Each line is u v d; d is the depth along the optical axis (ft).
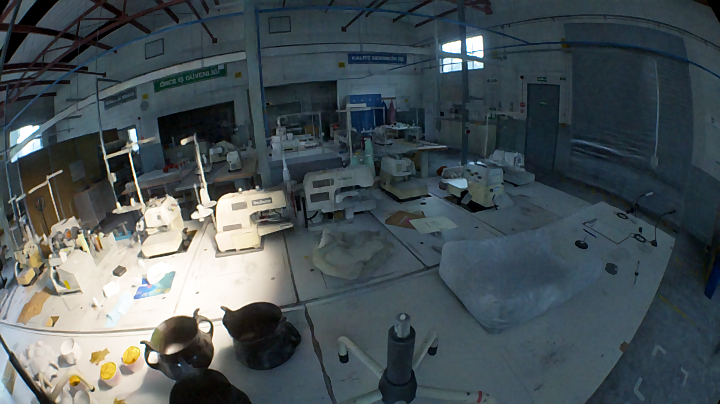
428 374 2.207
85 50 13.050
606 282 2.814
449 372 2.191
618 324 2.067
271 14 23.434
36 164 7.002
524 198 5.996
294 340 2.377
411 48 8.001
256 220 4.585
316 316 3.073
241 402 1.681
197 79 23.407
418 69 31.360
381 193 6.883
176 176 11.990
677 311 3.340
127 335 2.461
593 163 13.576
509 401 1.747
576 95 13.536
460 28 11.203
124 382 1.795
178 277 3.760
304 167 11.241
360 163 6.095
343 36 26.969
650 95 7.781
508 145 21.486
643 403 1.923
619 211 4.869
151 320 2.780
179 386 1.589
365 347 2.599
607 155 12.323
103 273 3.713
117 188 18.124
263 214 4.851
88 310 2.677
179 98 23.456
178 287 3.511
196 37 21.561
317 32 25.907
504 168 6.538
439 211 5.611
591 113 12.778
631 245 3.463
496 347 2.361
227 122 35.211
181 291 3.444
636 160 10.143
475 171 5.516
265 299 3.323
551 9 12.466
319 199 5.089
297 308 3.185
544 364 2.000
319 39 26.288
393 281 3.595
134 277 3.686
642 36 6.090
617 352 1.727
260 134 6.122
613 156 11.868
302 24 25.010
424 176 14.233
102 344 2.195
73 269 2.944
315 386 2.164
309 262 4.127
